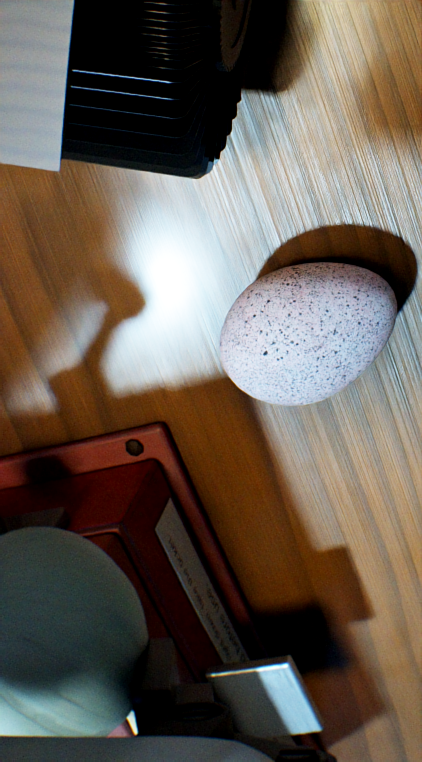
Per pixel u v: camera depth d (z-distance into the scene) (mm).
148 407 445
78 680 147
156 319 433
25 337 443
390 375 428
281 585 463
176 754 99
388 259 414
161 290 429
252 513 454
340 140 404
